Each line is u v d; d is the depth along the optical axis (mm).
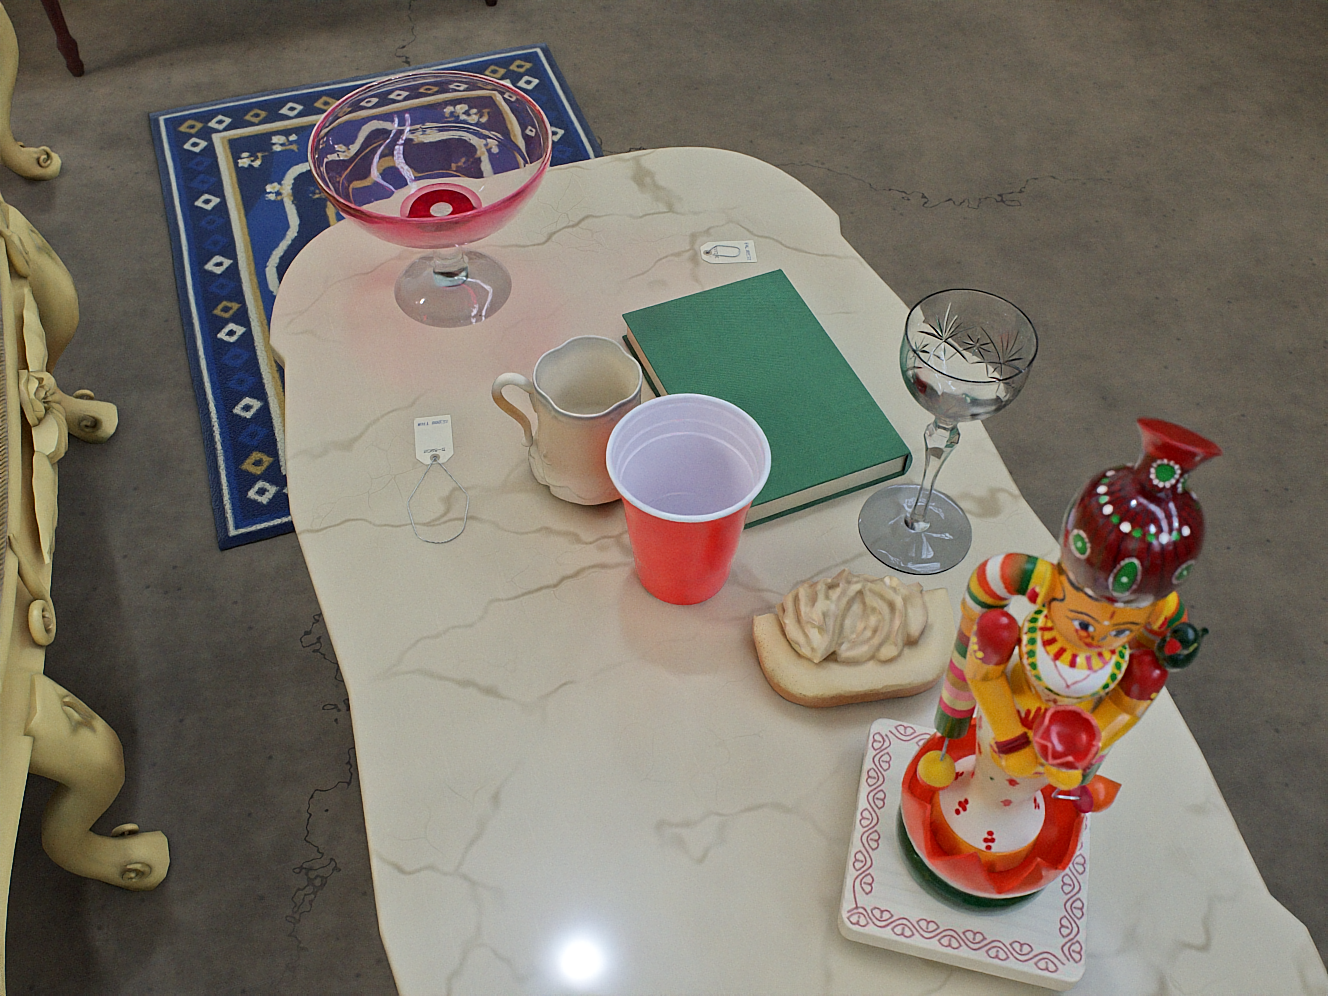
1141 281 1681
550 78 1924
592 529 855
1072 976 649
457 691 777
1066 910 670
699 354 922
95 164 1784
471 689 778
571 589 825
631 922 692
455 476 880
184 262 1656
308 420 909
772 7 2067
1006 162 1831
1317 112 1921
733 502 810
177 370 1546
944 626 776
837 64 1972
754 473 767
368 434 902
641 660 793
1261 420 1534
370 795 734
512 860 712
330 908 1146
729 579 832
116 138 1821
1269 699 1298
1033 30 2041
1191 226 1752
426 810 729
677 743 759
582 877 707
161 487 1436
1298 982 680
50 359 1370
